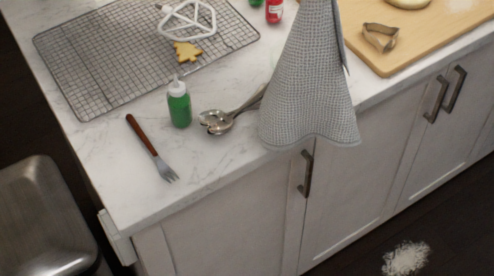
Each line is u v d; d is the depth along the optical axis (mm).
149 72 1209
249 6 1332
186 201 1042
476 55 1371
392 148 1492
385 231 1992
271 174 1209
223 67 1215
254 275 1574
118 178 1050
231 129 1116
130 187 1038
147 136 1108
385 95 1197
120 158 1077
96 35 1279
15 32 1291
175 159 1075
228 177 1067
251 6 1332
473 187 2095
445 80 1314
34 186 1352
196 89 1179
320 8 857
